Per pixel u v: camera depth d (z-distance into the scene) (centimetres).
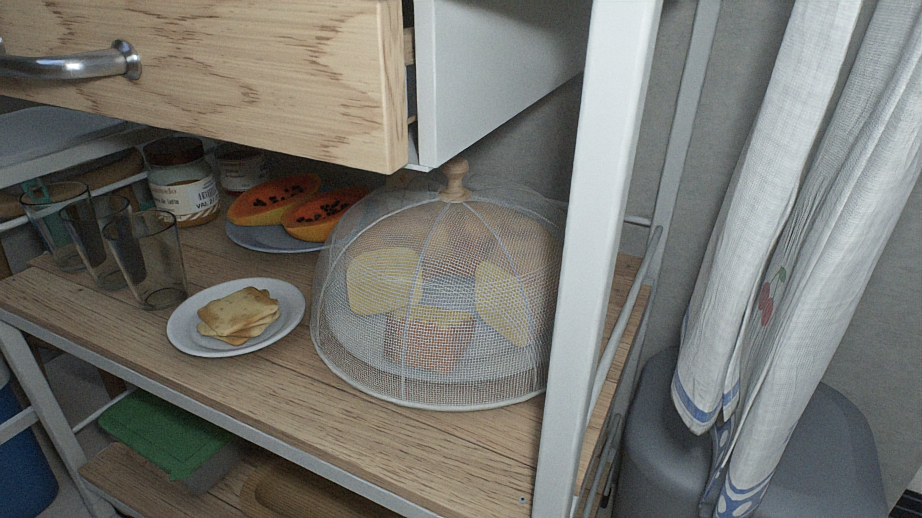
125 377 49.9
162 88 28.7
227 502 68.1
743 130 56.0
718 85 55.2
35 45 32.0
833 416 55.9
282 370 46.8
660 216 58.8
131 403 72.5
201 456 65.3
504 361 41.6
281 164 89.1
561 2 36.4
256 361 47.8
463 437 40.7
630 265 62.3
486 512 35.3
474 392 44.7
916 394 60.3
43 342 93.7
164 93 28.8
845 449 52.3
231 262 62.4
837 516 46.6
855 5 18.1
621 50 17.9
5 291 56.9
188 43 26.3
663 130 59.6
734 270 24.7
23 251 103.4
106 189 67.5
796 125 20.7
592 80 18.7
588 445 40.1
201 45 26.0
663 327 70.8
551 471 29.0
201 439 67.4
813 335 25.6
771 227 22.7
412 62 24.6
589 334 23.7
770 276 34.1
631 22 17.3
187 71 27.2
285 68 24.3
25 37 32.1
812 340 25.8
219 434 68.2
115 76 30.0
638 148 61.7
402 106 24.0
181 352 48.7
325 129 24.9
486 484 37.1
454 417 42.3
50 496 83.6
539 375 46.5
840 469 50.3
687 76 51.4
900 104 20.1
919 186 51.4
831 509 47.0
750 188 23.3
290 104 25.2
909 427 62.3
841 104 28.3
